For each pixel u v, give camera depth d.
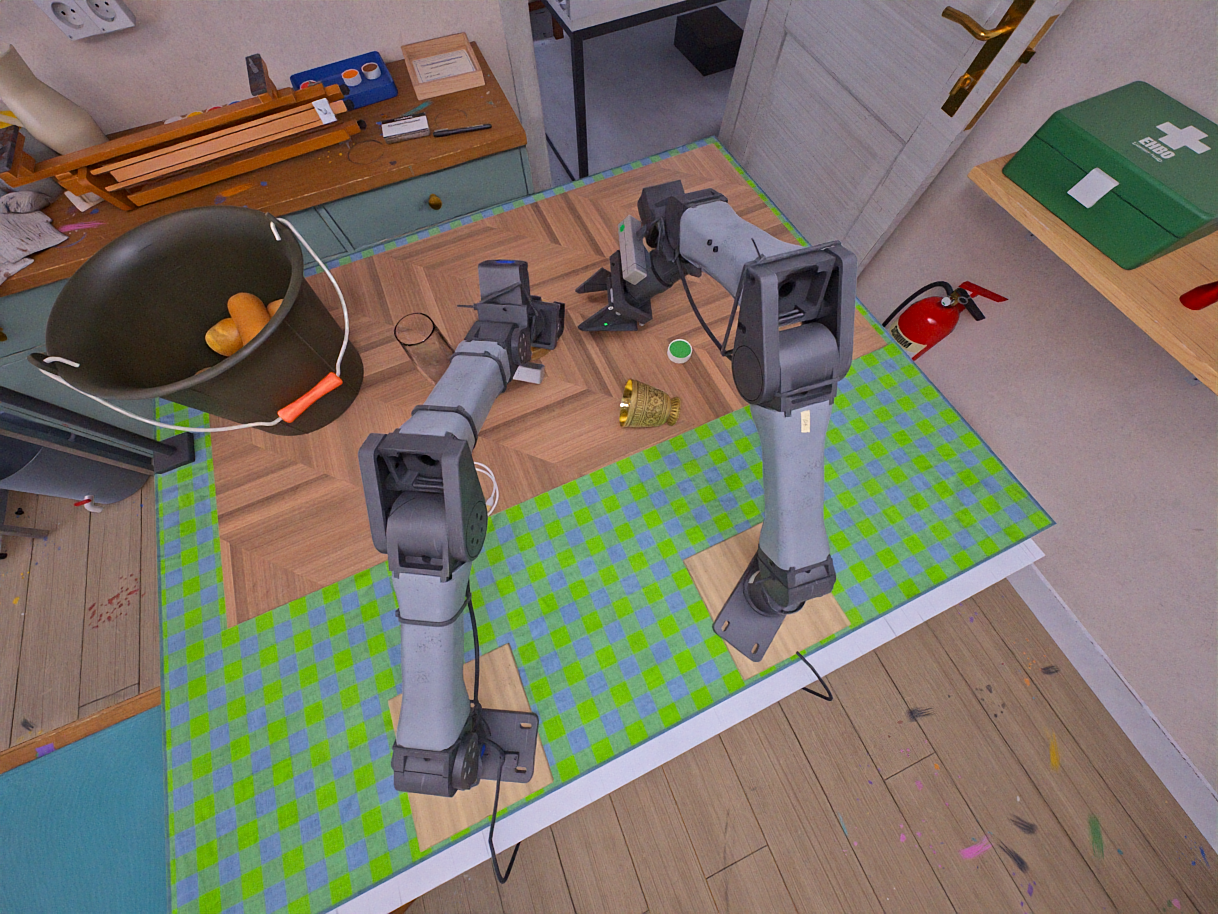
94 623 1.419
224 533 0.630
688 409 0.689
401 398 0.711
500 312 0.511
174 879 0.480
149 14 0.861
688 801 1.192
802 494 0.400
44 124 0.842
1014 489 0.626
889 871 1.124
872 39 1.037
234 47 0.946
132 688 1.341
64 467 1.365
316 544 0.620
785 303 0.359
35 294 0.870
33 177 0.782
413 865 0.479
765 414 0.379
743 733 1.251
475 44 1.088
